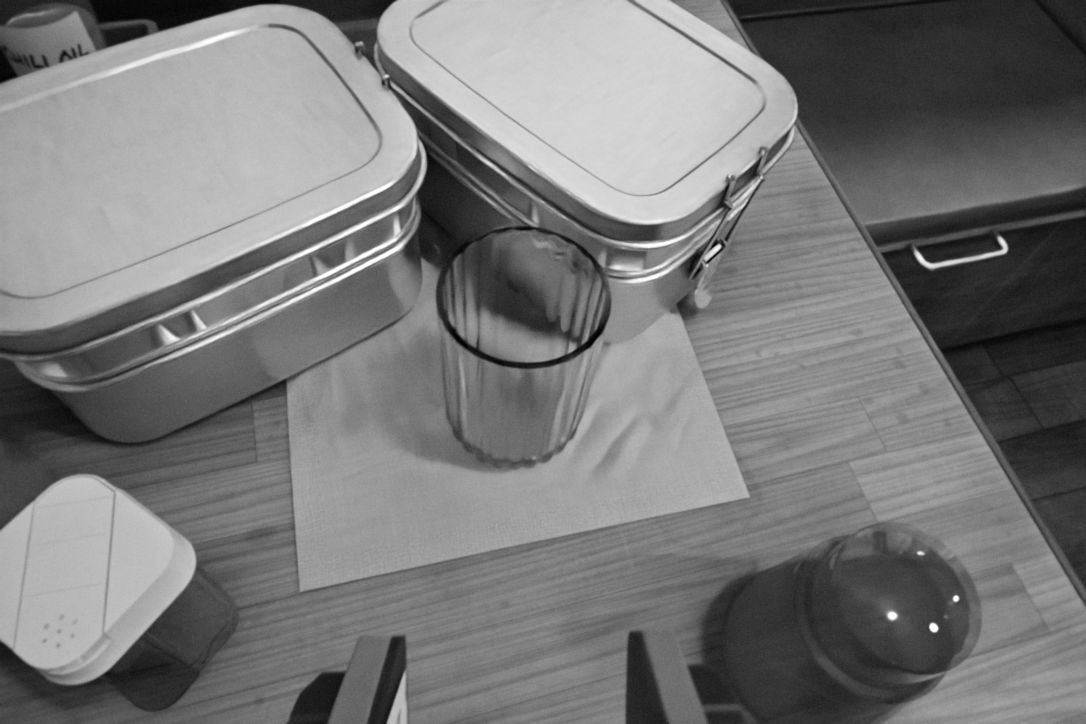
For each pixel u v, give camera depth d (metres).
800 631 0.336
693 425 0.383
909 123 0.930
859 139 0.908
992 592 0.353
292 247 0.300
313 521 0.342
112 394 0.313
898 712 0.322
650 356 0.402
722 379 0.400
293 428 0.364
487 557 0.341
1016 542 0.366
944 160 0.901
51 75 0.328
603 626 0.330
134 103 0.325
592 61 0.363
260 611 0.322
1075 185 0.898
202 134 0.318
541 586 0.337
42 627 0.231
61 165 0.304
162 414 0.338
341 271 0.334
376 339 0.393
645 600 0.337
